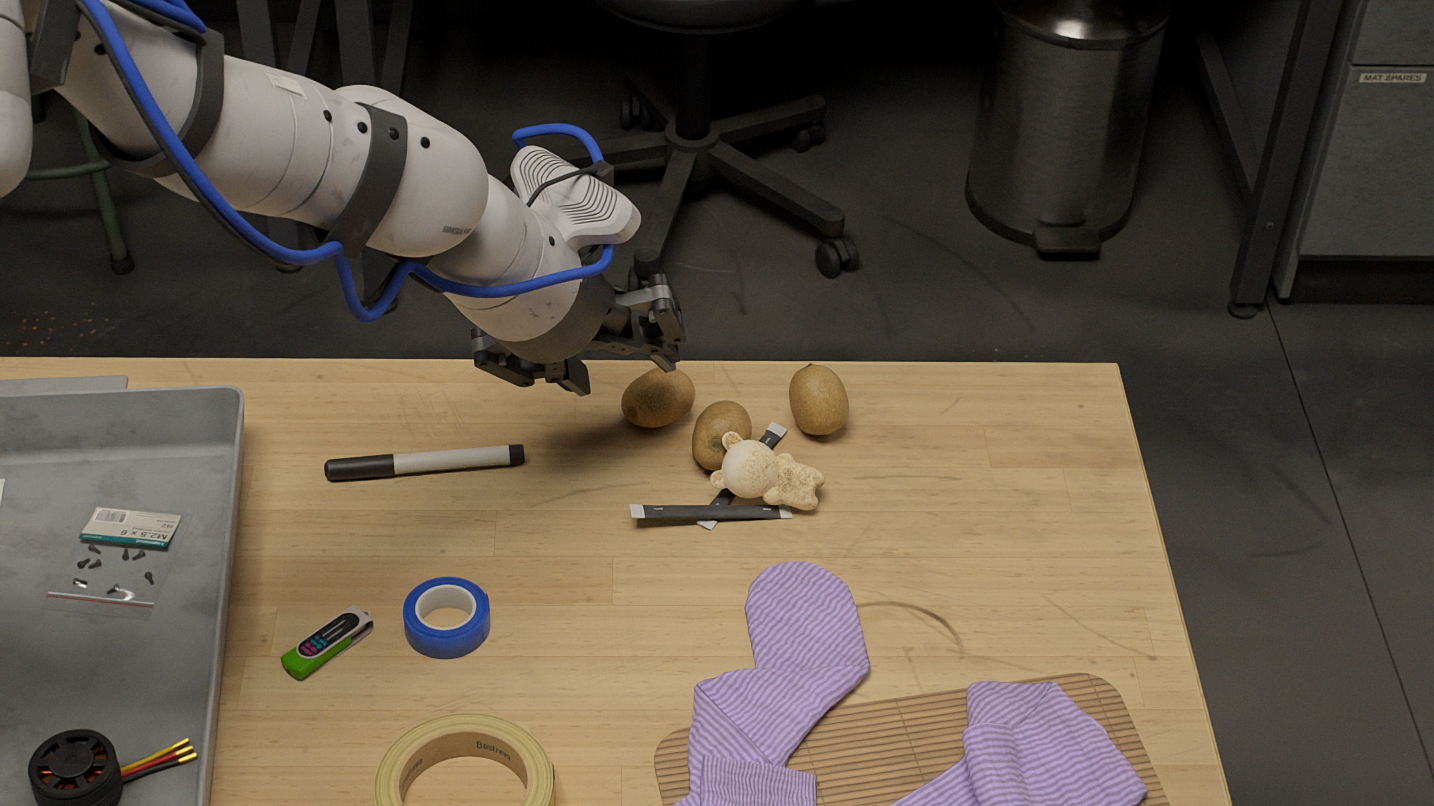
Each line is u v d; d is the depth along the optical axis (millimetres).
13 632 1303
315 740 1252
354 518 1391
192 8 3417
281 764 1238
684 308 2922
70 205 3057
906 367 1521
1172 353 2880
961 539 1392
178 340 2841
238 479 1366
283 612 1327
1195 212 3123
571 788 1231
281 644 1307
